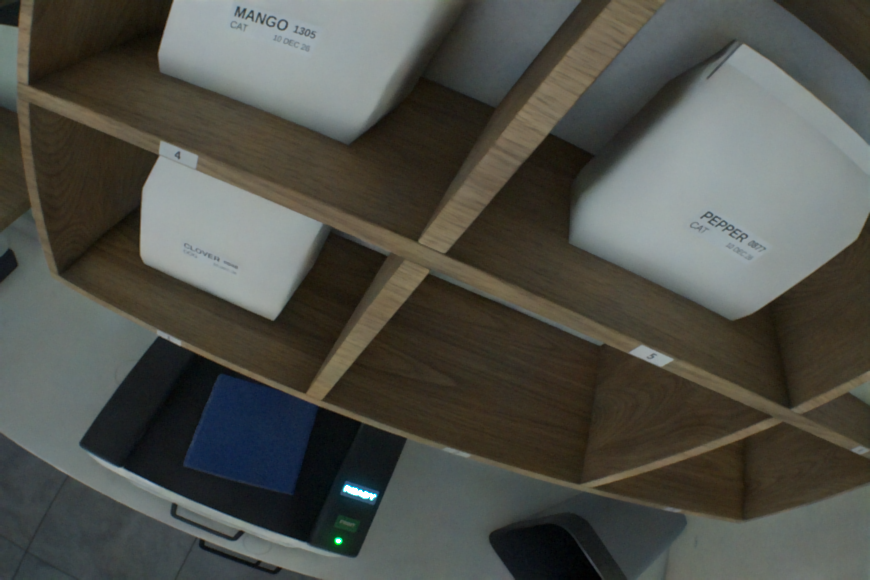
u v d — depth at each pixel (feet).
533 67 1.086
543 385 2.076
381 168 1.072
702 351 1.100
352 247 2.179
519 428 1.881
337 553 1.867
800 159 0.865
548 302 0.999
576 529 2.337
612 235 1.102
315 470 2.186
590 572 2.796
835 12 0.600
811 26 0.940
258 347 1.684
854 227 0.923
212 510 1.856
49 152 1.071
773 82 0.795
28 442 2.081
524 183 1.266
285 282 1.571
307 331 1.811
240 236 1.446
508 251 1.047
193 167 0.921
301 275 1.720
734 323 1.255
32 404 2.244
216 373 2.315
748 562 2.482
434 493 2.995
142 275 1.662
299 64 0.936
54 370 2.456
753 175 0.894
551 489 3.326
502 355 2.101
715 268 1.113
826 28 0.815
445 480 3.091
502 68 1.425
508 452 1.787
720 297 1.184
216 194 1.387
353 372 1.773
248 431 2.142
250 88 1.007
